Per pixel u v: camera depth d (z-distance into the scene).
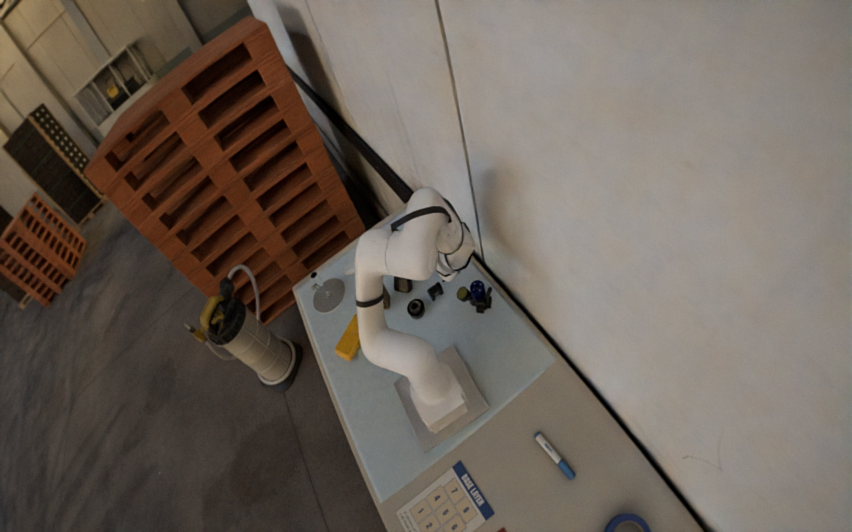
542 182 0.589
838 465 0.221
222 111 1.602
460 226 0.734
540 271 0.782
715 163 0.270
